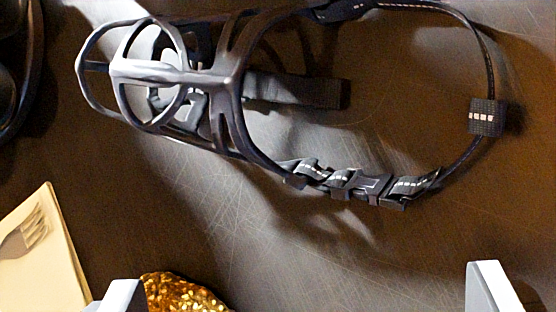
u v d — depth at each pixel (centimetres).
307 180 36.8
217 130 34.2
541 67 32.4
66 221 52.1
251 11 36.9
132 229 48.1
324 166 39.3
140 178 47.6
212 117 33.9
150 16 37.1
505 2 33.3
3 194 56.8
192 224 44.9
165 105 41.9
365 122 37.8
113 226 49.2
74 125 51.4
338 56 38.7
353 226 38.3
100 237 50.0
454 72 34.9
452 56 34.9
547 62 32.2
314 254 39.7
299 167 37.5
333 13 36.6
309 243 39.9
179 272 45.6
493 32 33.7
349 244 38.4
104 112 38.9
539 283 32.6
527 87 32.8
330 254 39.1
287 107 40.7
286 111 40.7
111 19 49.1
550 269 32.3
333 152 38.9
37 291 53.7
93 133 50.2
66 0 51.9
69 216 51.9
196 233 44.7
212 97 33.2
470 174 34.5
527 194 32.9
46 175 53.4
